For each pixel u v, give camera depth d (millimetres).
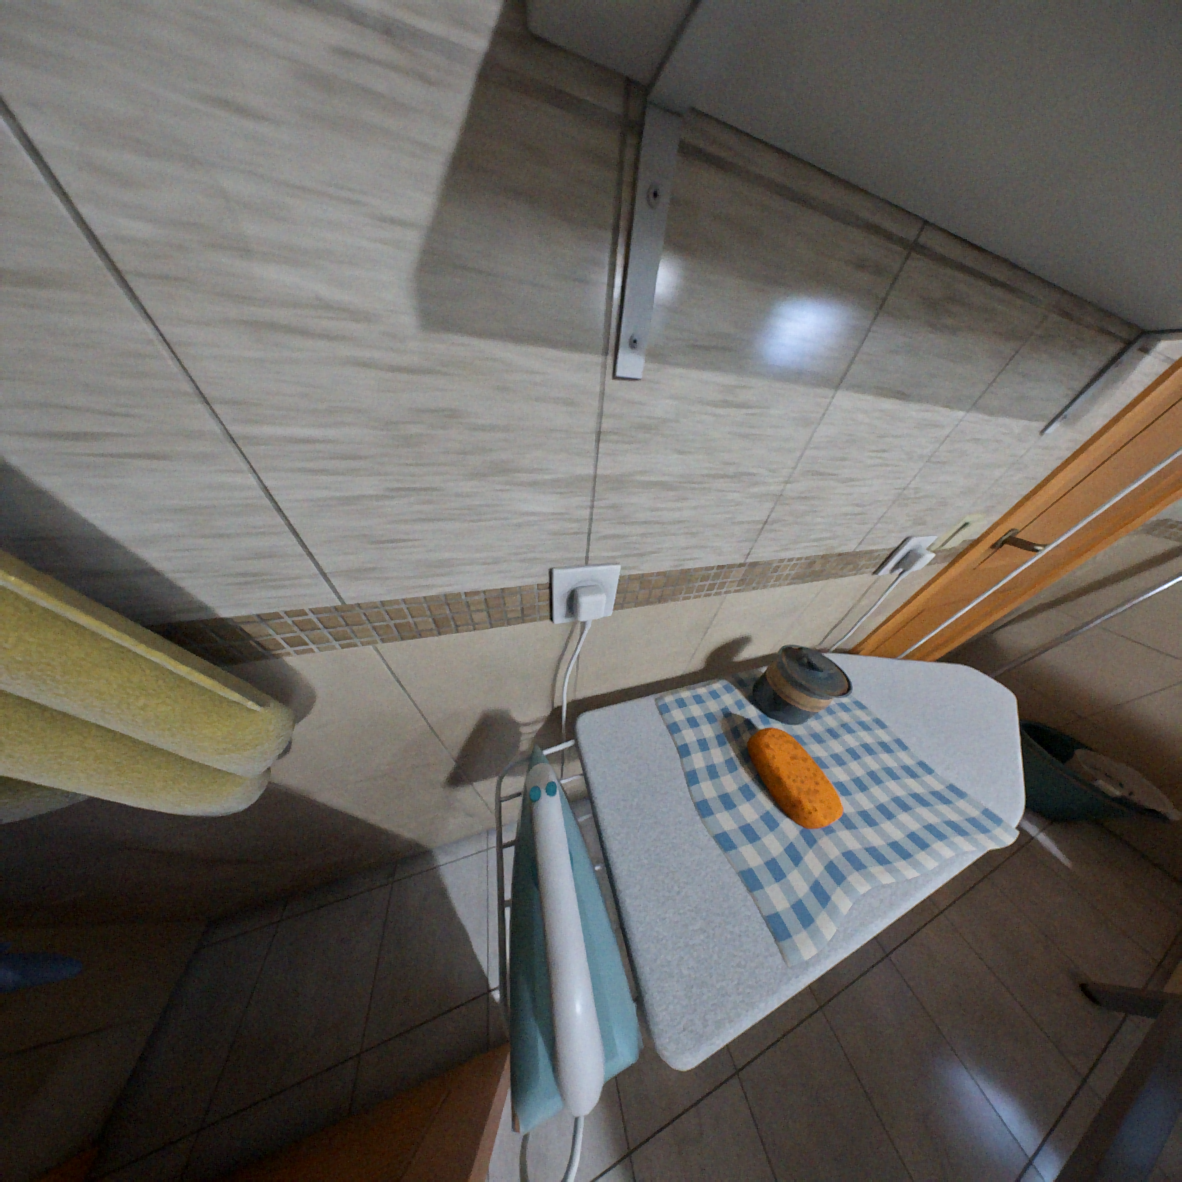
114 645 148
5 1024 442
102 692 150
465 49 107
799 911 277
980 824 350
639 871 294
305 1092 564
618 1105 580
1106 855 1001
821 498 339
